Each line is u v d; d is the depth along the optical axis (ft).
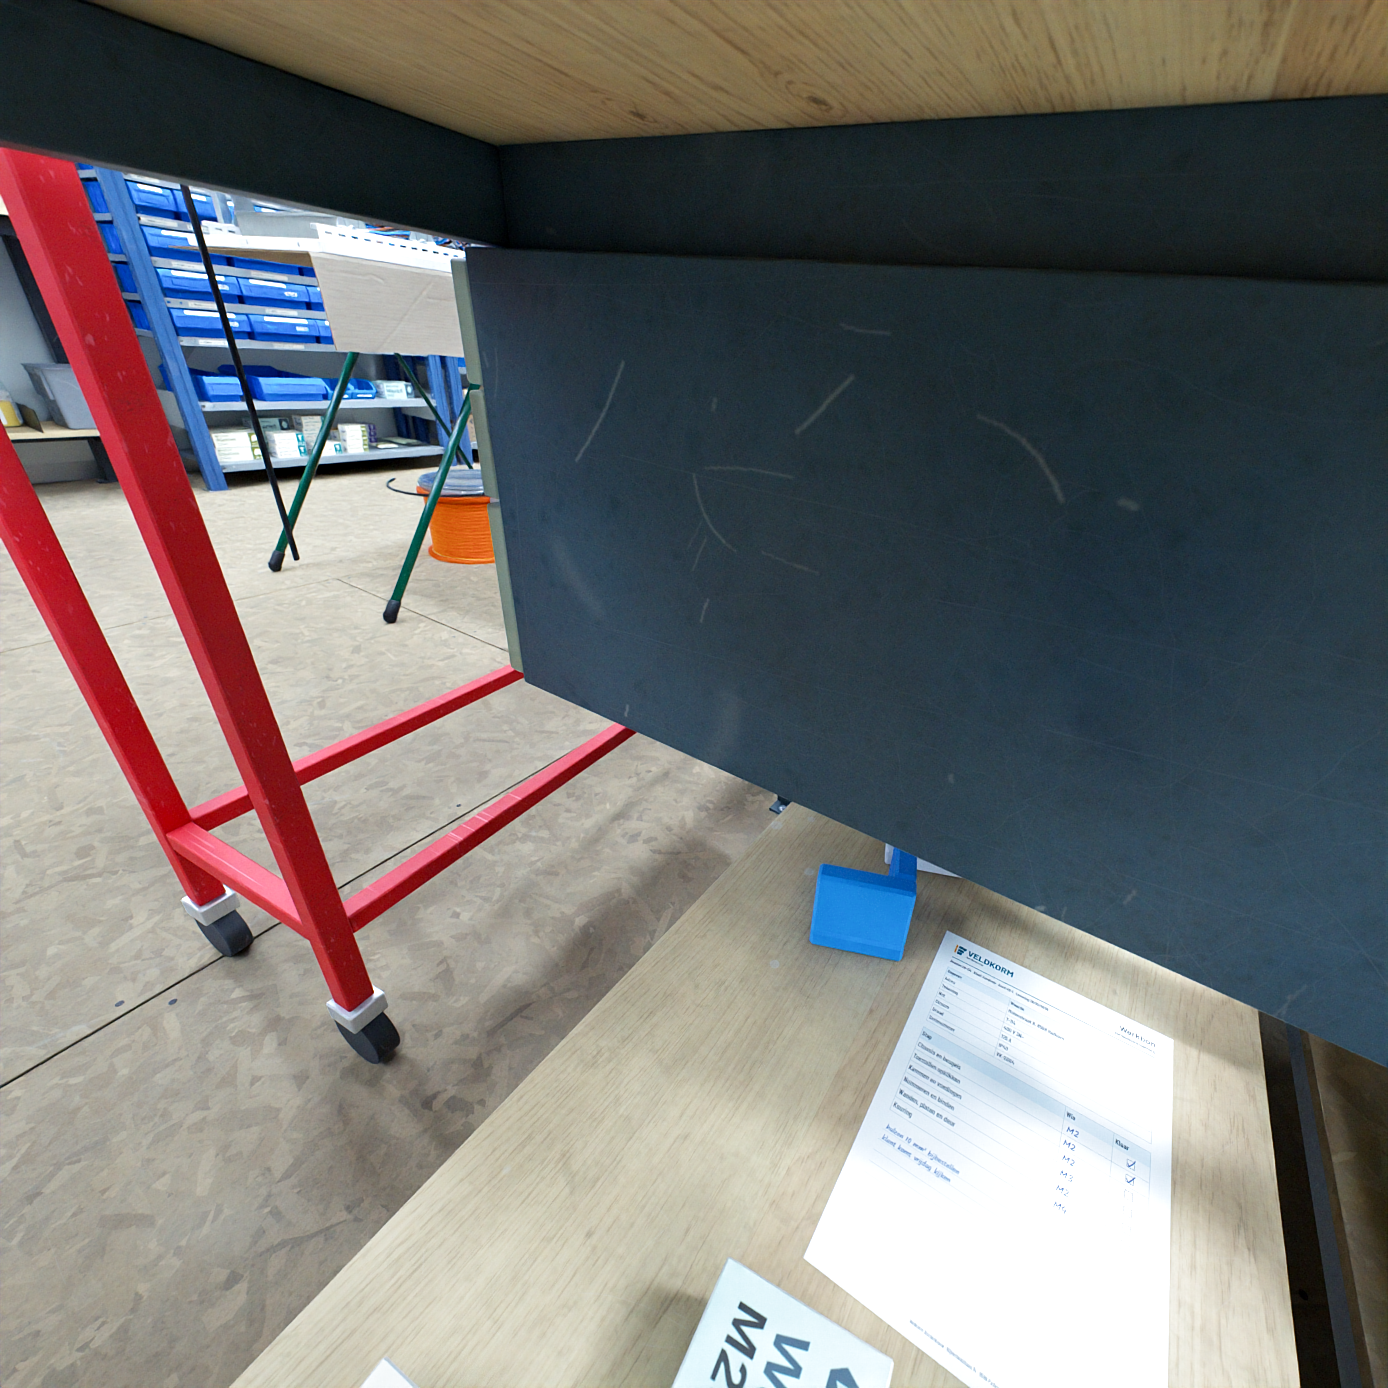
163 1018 2.293
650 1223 1.307
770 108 0.867
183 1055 2.190
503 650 5.096
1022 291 0.823
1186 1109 1.618
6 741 3.543
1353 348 0.690
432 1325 1.146
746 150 0.976
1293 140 0.689
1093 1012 1.840
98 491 7.769
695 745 1.479
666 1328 1.171
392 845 3.131
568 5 0.645
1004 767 1.095
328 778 3.523
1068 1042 1.749
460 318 1.356
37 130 0.750
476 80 0.879
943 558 1.010
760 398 1.066
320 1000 2.407
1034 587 0.956
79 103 0.771
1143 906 1.061
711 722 1.422
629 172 1.085
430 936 2.697
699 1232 1.302
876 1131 1.502
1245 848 0.944
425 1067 2.230
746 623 1.264
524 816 3.403
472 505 6.535
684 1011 1.725
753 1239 1.300
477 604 5.829
